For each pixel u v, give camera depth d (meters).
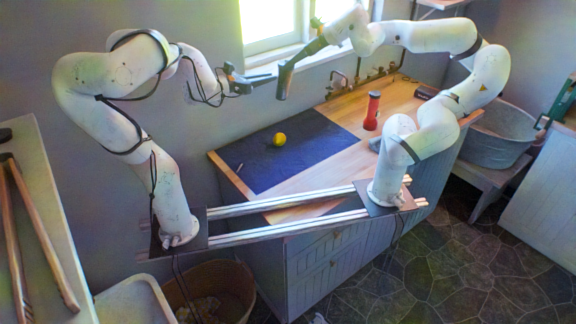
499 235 2.141
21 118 0.725
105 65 0.605
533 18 1.825
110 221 1.304
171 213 0.945
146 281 1.004
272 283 1.539
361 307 1.796
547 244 1.924
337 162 1.363
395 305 1.802
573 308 1.764
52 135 1.007
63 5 0.855
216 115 1.352
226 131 1.429
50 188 0.558
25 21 0.823
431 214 2.281
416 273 1.945
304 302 1.592
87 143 1.088
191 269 1.708
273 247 1.304
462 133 1.709
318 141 1.468
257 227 1.365
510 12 1.905
